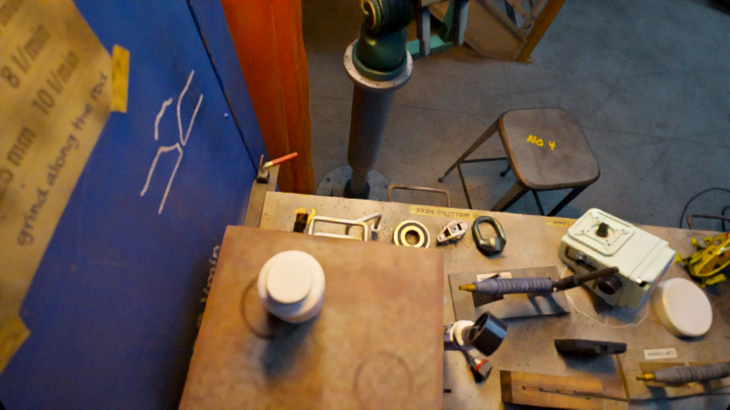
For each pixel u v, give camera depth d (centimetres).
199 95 40.2
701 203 190.2
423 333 38.8
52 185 20.6
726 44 259.5
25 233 19.0
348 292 39.9
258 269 39.9
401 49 78.6
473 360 57.4
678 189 192.6
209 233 47.3
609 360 61.7
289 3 222.9
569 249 65.4
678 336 64.8
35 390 20.2
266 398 34.6
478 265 66.8
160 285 35.1
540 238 70.5
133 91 27.8
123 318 29.2
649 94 222.8
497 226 68.9
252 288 38.9
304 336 37.4
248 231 41.7
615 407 58.4
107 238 26.3
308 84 196.2
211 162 45.8
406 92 201.0
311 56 205.3
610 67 229.6
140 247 30.9
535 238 70.4
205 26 39.0
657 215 183.6
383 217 69.0
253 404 34.3
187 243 40.6
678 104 222.1
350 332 38.1
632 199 186.2
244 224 64.3
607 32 245.4
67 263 22.4
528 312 62.9
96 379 26.1
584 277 53.5
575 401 54.4
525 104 206.9
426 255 42.7
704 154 206.1
